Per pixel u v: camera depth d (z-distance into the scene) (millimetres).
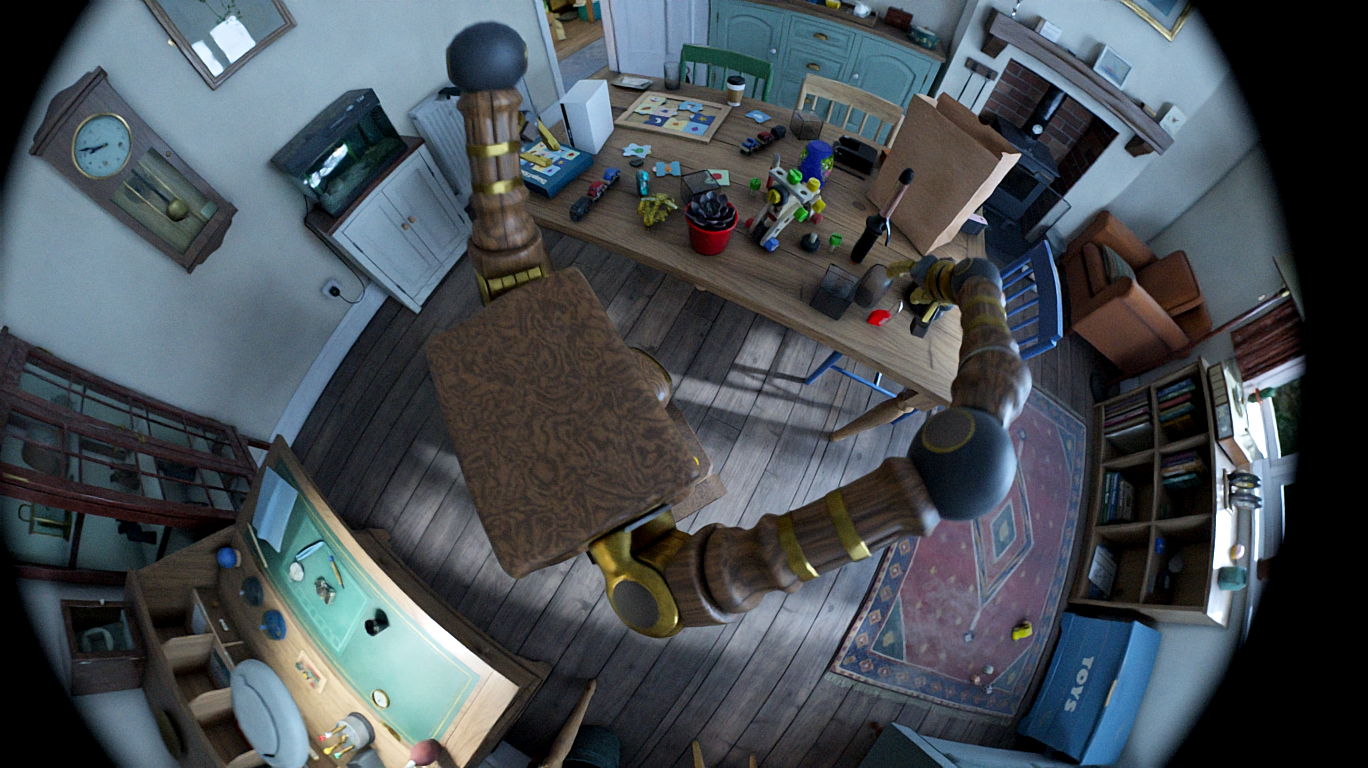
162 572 395
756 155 981
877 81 1509
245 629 521
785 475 1335
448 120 1525
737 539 312
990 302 292
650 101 1122
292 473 698
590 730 961
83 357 415
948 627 989
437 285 1834
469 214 2031
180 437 897
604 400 378
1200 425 551
